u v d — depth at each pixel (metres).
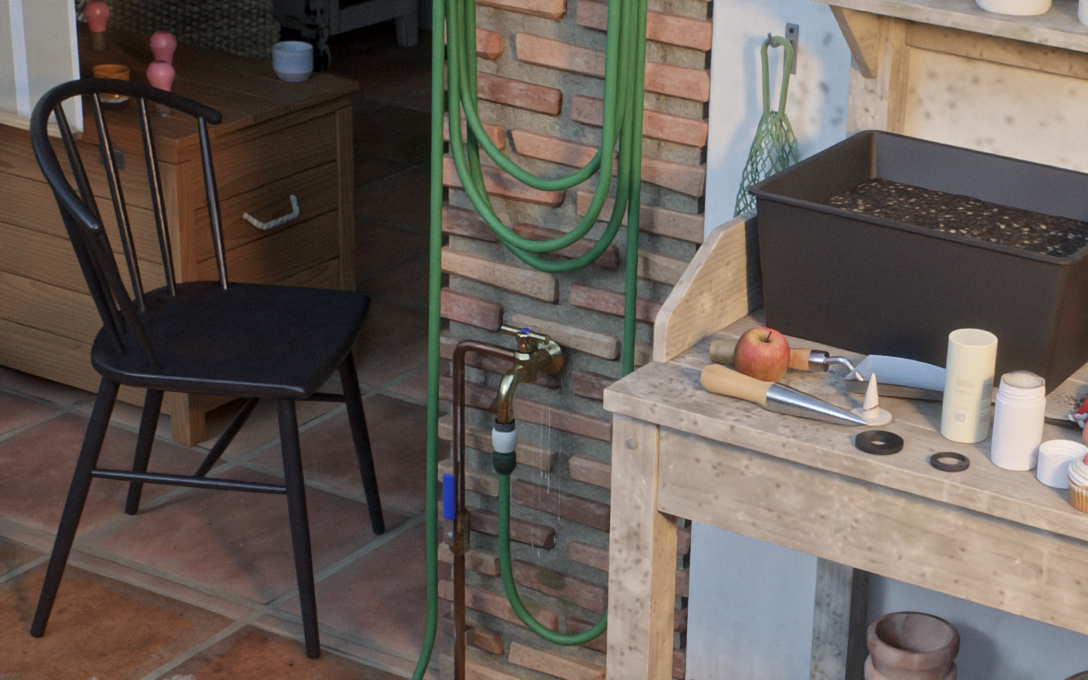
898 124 2.823
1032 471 2.308
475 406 3.331
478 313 3.272
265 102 4.291
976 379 2.331
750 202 2.922
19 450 4.222
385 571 3.887
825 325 2.571
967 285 2.464
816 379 2.492
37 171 4.232
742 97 2.957
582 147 3.097
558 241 3.049
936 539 2.332
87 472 3.531
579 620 3.395
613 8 2.884
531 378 3.184
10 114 3.820
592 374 3.227
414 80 6.699
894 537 2.355
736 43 2.934
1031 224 2.659
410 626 3.719
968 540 2.315
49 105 3.431
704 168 3.030
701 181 3.029
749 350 2.422
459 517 3.357
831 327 2.569
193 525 3.993
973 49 2.744
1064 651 3.016
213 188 3.776
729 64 2.949
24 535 3.916
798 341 2.592
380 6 6.863
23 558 3.839
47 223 4.265
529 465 3.326
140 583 3.790
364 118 6.313
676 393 2.430
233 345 3.587
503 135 3.169
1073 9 2.622
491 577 3.451
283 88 4.386
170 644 3.612
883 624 2.964
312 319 3.692
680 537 3.244
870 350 2.557
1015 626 3.038
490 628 3.487
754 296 2.664
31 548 3.877
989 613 3.049
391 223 5.530
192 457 4.246
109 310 3.463
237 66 4.505
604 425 3.239
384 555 3.941
